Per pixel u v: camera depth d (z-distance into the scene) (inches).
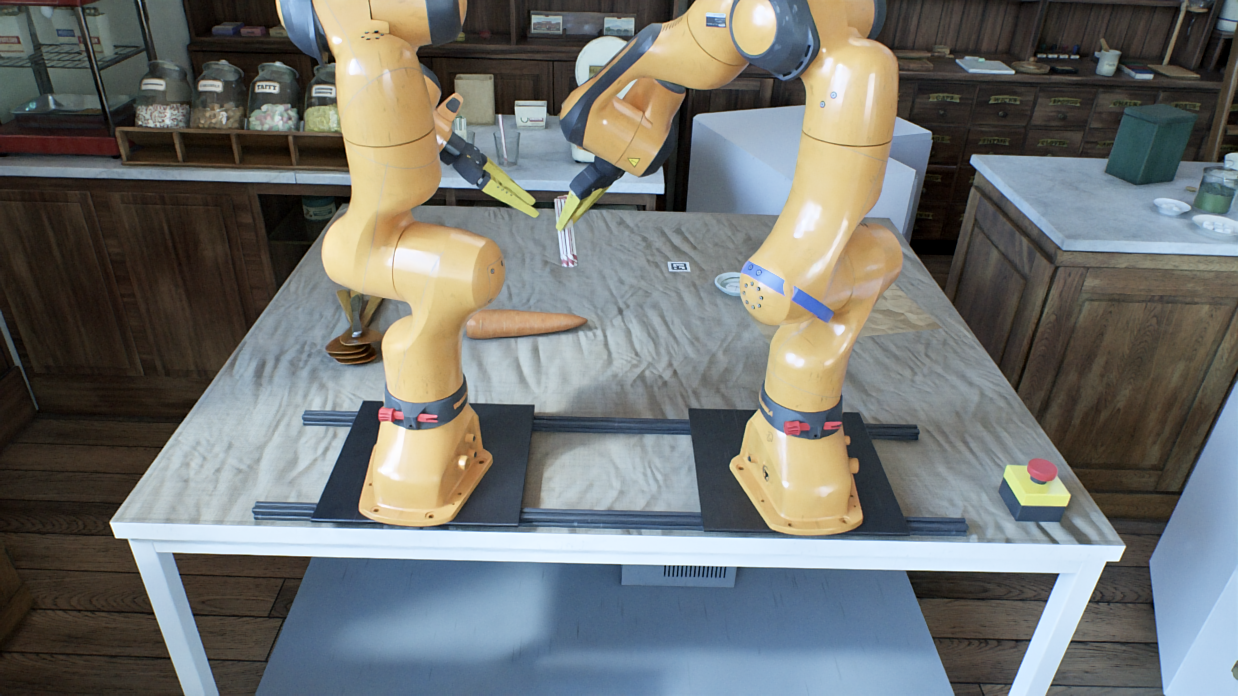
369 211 40.92
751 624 74.88
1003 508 50.32
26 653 80.87
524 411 55.89
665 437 55.54
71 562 91.07
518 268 76.61
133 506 48.65
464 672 69.86
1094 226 85.32
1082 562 49.05
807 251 41.48
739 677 70.09
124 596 87.25
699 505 49.94
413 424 46.72
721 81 45.88
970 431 56.90
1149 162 94.79
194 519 47.87
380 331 66.39
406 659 70.82
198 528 47.64
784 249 41.87
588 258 78.77
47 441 108.82
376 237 42.26
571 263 66.01
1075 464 97.65
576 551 48.83
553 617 75.03
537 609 75.77
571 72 152.16
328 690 68.05
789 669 70.88
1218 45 149.76
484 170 60.25
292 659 70.51
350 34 37.93
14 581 82.15
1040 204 90.23
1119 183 96.65
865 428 55.17
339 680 68.88
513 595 77.10
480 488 49.21
